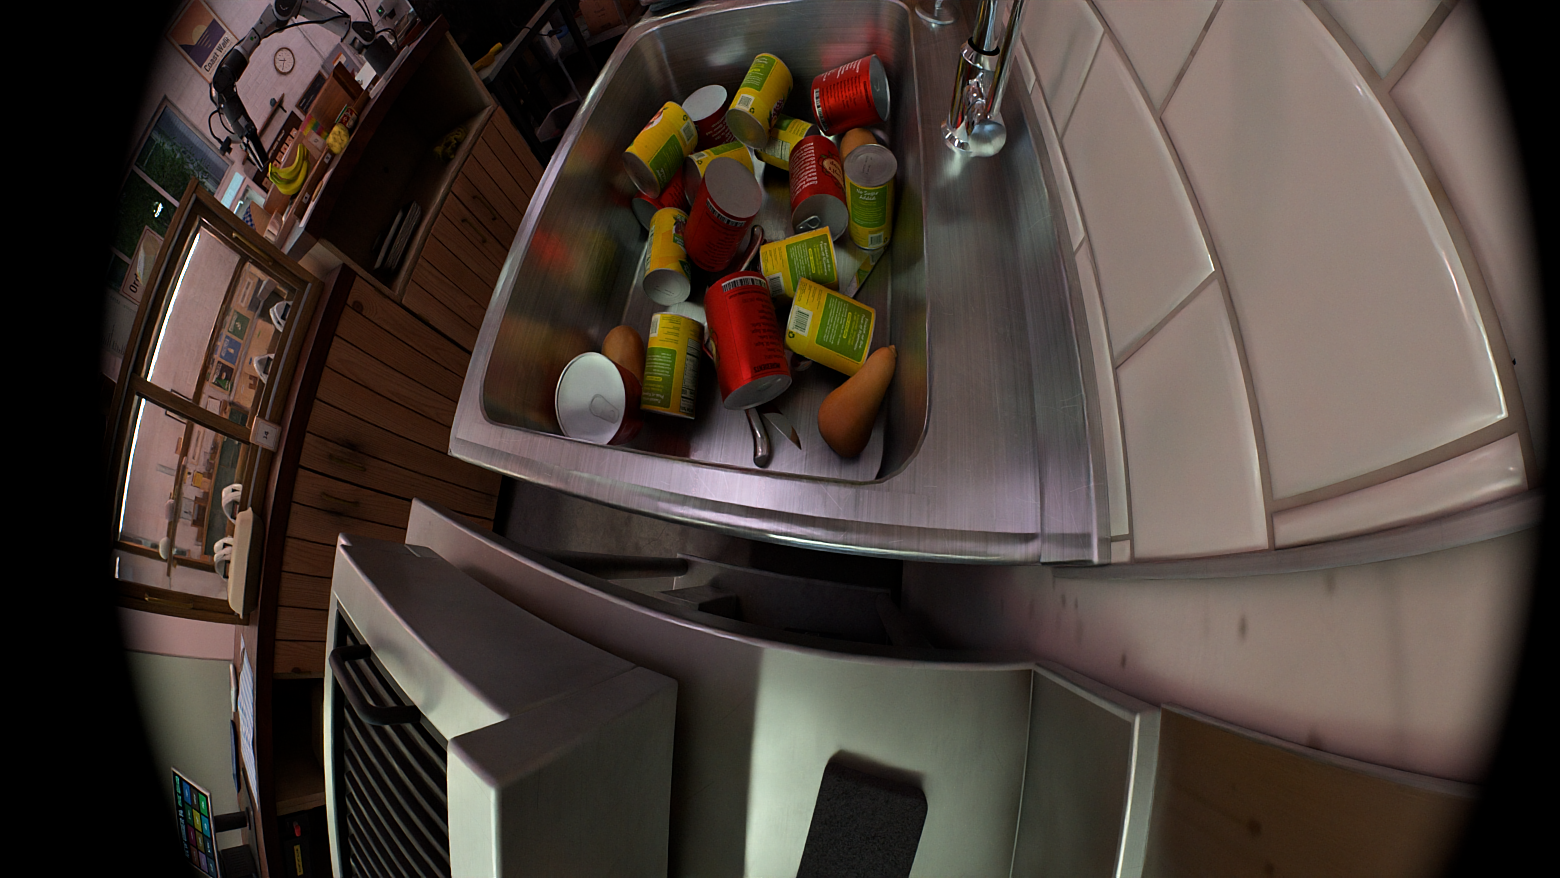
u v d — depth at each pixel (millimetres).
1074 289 191
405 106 767
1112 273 159
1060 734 147
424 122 859
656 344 411
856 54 495
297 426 365
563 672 148
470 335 964
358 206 685
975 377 245
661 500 238
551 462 256
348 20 328
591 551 1132
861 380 397
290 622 294
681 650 213
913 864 163
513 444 265
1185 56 87
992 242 276
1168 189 111
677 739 197
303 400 382
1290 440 58
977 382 244
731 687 205
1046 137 226
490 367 303
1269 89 52
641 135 429
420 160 928
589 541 1143
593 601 225
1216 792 59
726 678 207
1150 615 119
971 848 162
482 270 986
